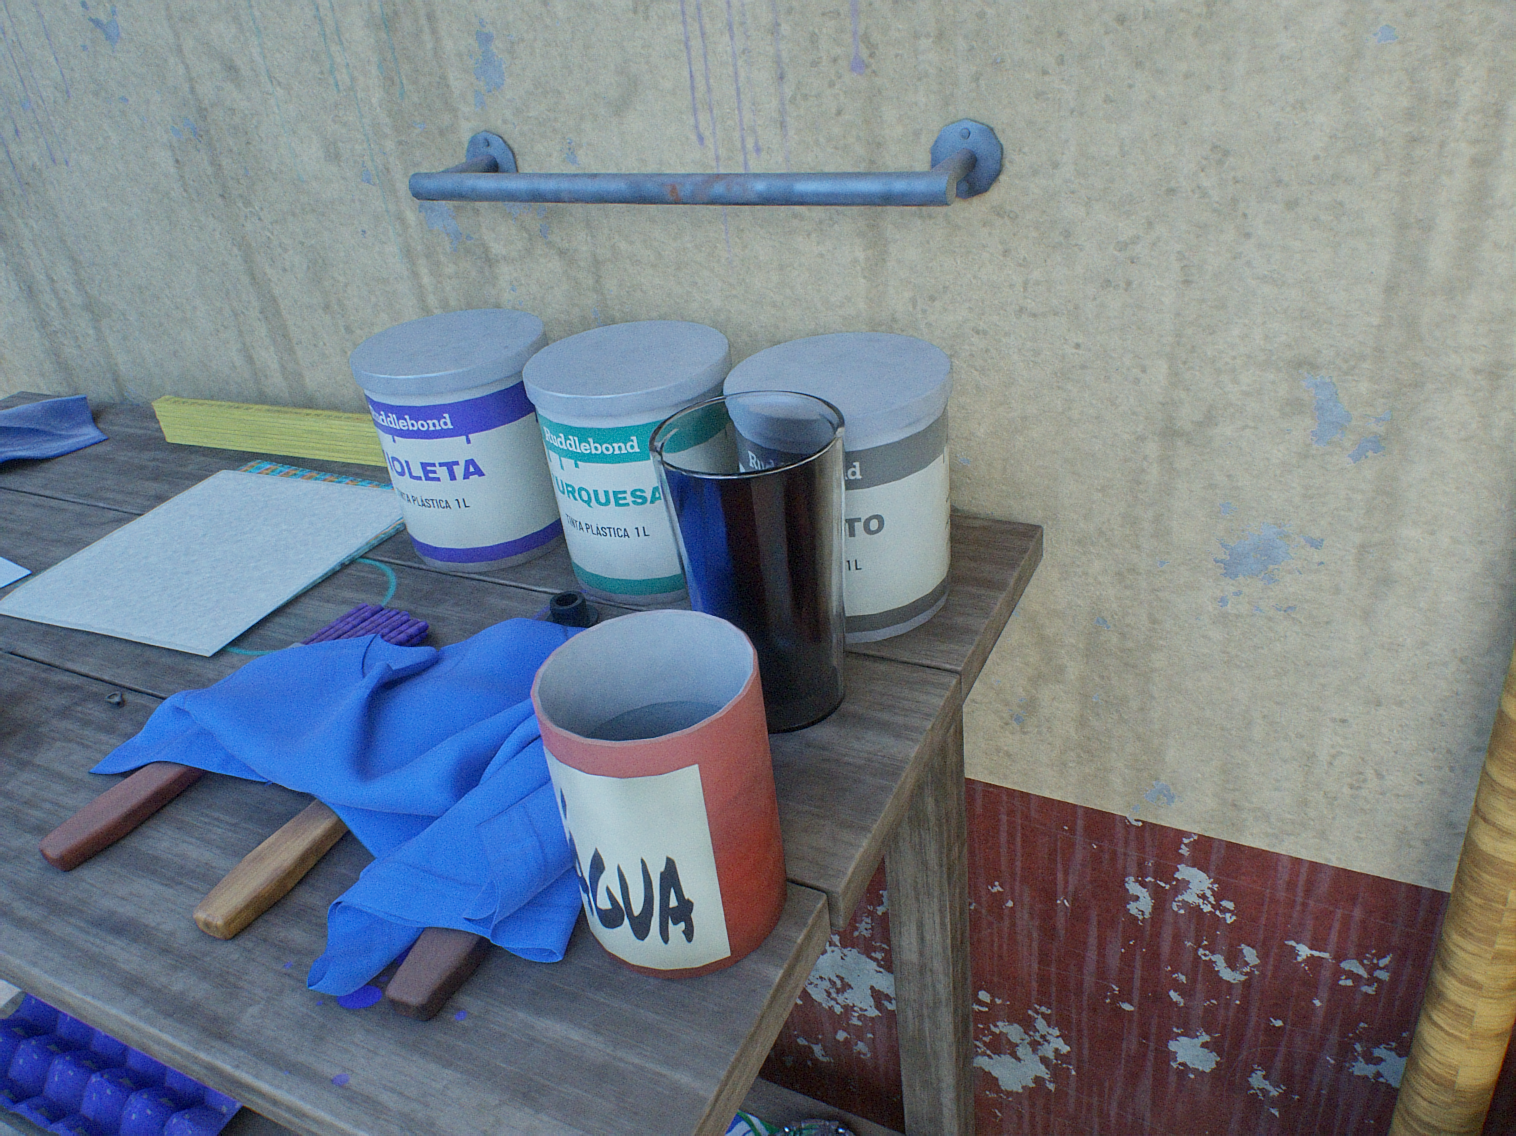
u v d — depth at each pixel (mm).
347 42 750
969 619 597
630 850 388
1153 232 584
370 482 822
